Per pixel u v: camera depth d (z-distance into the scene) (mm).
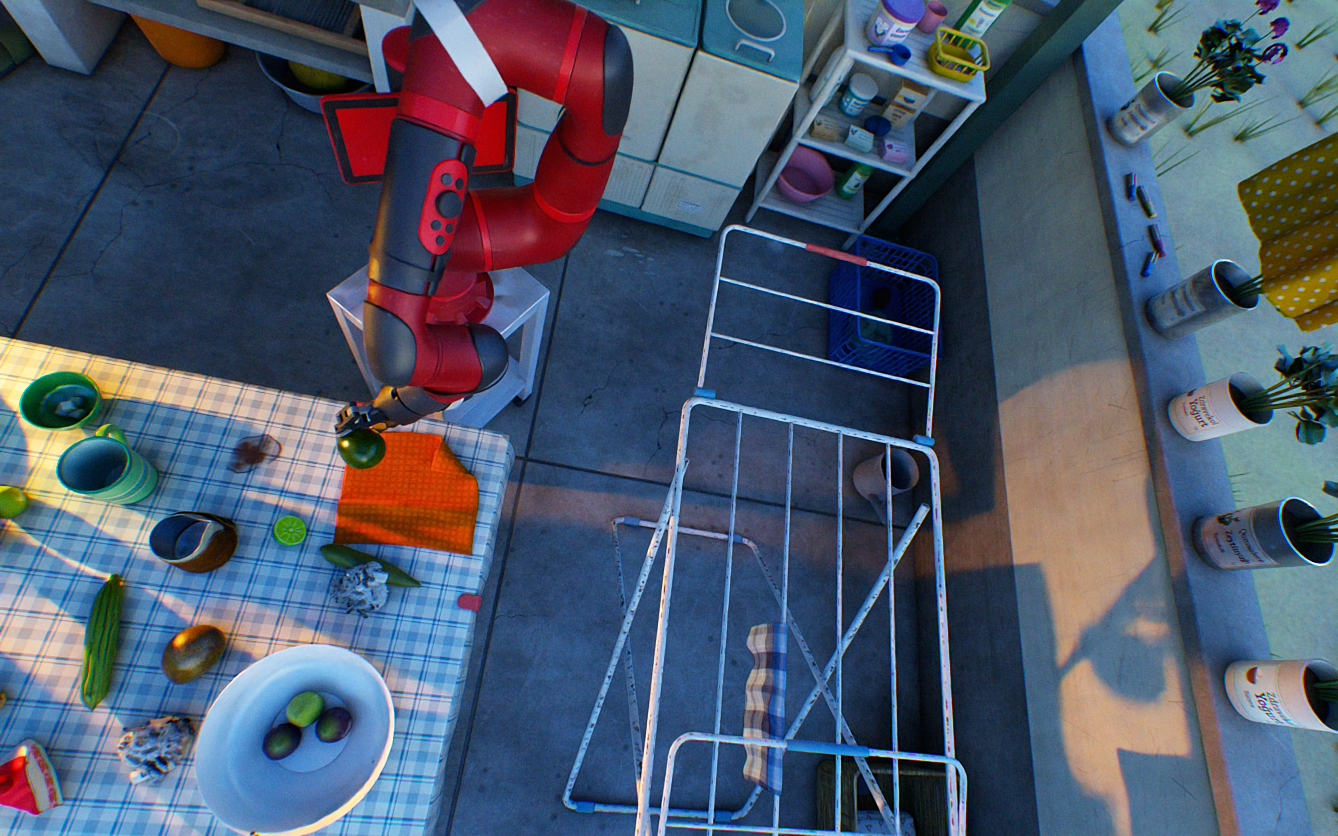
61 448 1018
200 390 1103
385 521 1110
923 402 2363
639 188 2188
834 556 2147
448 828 1600
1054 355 1801
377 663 1035
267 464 1092
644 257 2355
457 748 1662
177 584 998
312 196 2080
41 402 1016
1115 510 1522
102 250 1846
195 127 2052
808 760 1894
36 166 1877
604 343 2187
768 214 2593
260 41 1849
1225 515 1309
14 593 940
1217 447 1469
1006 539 1836
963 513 2033
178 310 1846
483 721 1699
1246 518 1259
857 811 1797
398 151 681
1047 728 1582
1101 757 1433
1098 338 1668
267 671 960
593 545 1939
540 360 2100
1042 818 1545
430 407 925
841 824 1705
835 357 2431
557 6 668
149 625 971
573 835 1666
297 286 1965
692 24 1692
